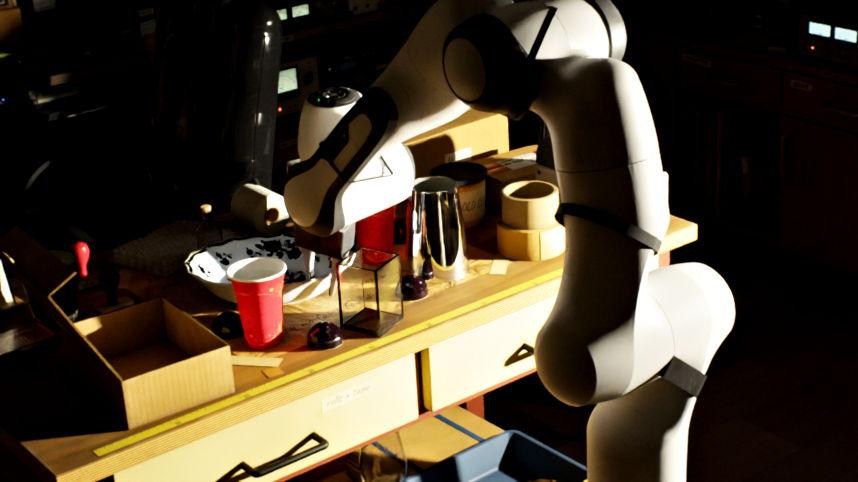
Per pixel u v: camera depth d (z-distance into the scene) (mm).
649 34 4191
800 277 4126
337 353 1951
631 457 1567
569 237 1527
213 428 1817
